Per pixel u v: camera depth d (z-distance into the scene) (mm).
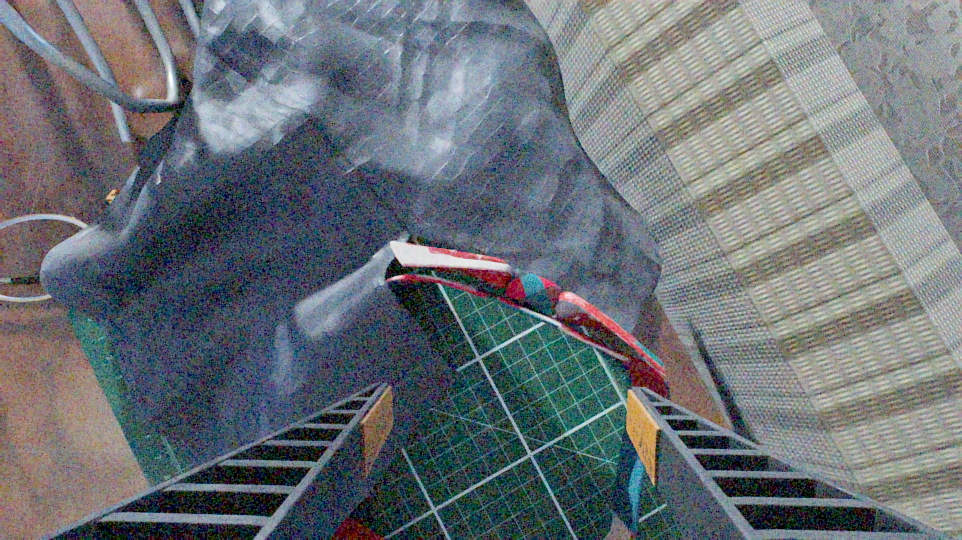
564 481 226
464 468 225
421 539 221
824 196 253
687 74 270
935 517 257
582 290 232
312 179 216
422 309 231
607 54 287
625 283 235
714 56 263
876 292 251
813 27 263
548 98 245
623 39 281
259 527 76
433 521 222
